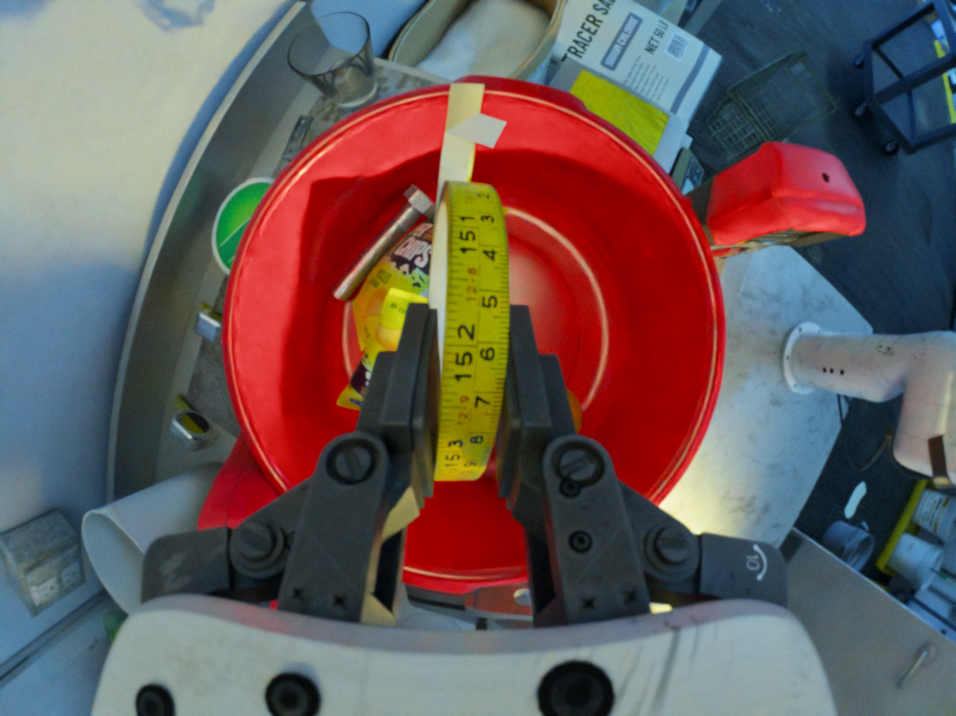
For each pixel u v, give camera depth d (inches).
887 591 46.24
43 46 3.01
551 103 8.82
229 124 11.55
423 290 11.14
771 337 19.16
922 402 8.76
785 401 19.44
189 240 12.90
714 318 9.10
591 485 2.23
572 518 1.98
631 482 10.52
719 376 9.20
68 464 9.82
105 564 8.81
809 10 41.93
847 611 25.35
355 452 2.30
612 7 26.12
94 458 11.59
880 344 11.93
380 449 2.31
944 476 6.91
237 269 9.44
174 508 10.61
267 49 10.72
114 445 12.06
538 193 13.59
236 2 8.34
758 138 45.76
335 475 2.21
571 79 26.58
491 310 2.77
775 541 20.20
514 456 2.70
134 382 12.54
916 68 40.50
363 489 2.07
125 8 4.68
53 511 8.79
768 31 43.44
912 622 15.56
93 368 10.58
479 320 2.75
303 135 14.23
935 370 8.22
